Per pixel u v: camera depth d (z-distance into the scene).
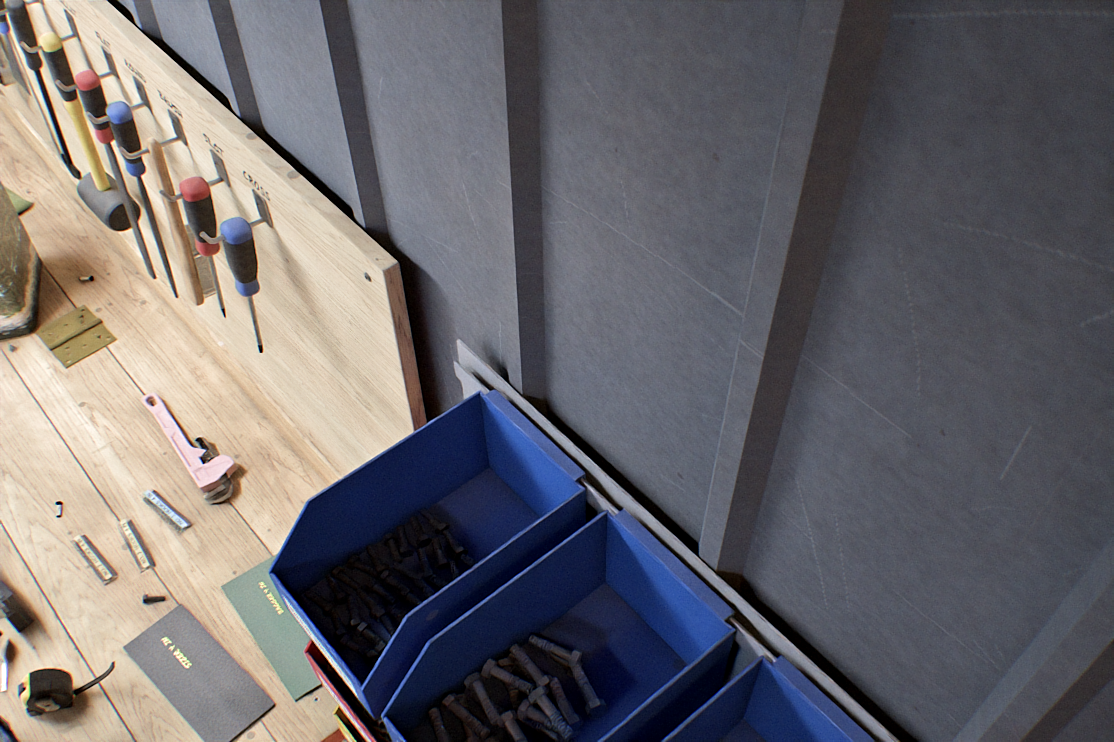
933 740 0.725
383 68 0.836
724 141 0.566
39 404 1.834
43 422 1.801
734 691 0.781
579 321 0.805
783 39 0.495
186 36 1.175
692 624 0.844
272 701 1.475
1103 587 0.498
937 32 0.428
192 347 1.905
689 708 0.848
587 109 0.649
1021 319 0.473
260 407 1.791
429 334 1.076
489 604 0.818
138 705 1.477
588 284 0.763
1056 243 0.437
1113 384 0.451
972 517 0.571
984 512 0.561
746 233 0.592
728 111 0.551
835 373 0.597
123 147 1.305
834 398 0.610
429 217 0.920
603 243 0.717
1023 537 0.547
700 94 0.561
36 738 1.444
